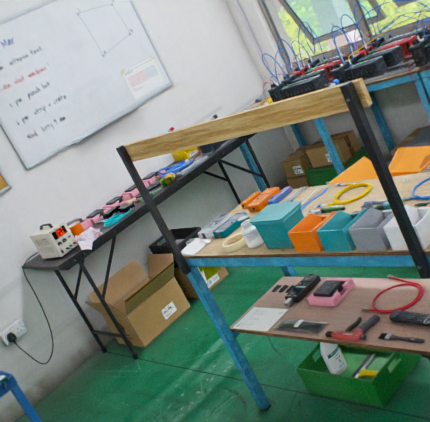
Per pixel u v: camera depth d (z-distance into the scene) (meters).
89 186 4.346
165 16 4.811
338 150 4.667
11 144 4.042
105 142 4.440
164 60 4.780
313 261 2.114
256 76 5.321
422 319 2.185
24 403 2.149
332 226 2.077
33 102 4.134
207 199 4.936
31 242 4.079
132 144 2.459
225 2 5.172
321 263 2.093
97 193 4.379
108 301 4.235
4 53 4.040
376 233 1.867
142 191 2.540
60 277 4.077
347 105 1.653
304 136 5.363
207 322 3.935
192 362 3.575
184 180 4.200
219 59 5.096
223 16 5.150
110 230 3.819
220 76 5.091
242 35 5.242
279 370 3.112
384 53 3.903
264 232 2.256
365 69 3.879
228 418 2.953
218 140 2.108
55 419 3.716
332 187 2.557
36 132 4.133
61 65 4.267
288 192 2.726
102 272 4.363
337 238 1.987
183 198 4.803
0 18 4.051
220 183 5.022
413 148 3.740
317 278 2.804
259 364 3.242
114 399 3.607
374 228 1.862
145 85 4.650
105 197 4.413
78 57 4.345
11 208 4.015
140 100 4.612
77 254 3.682
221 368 3.376
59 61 4.260
